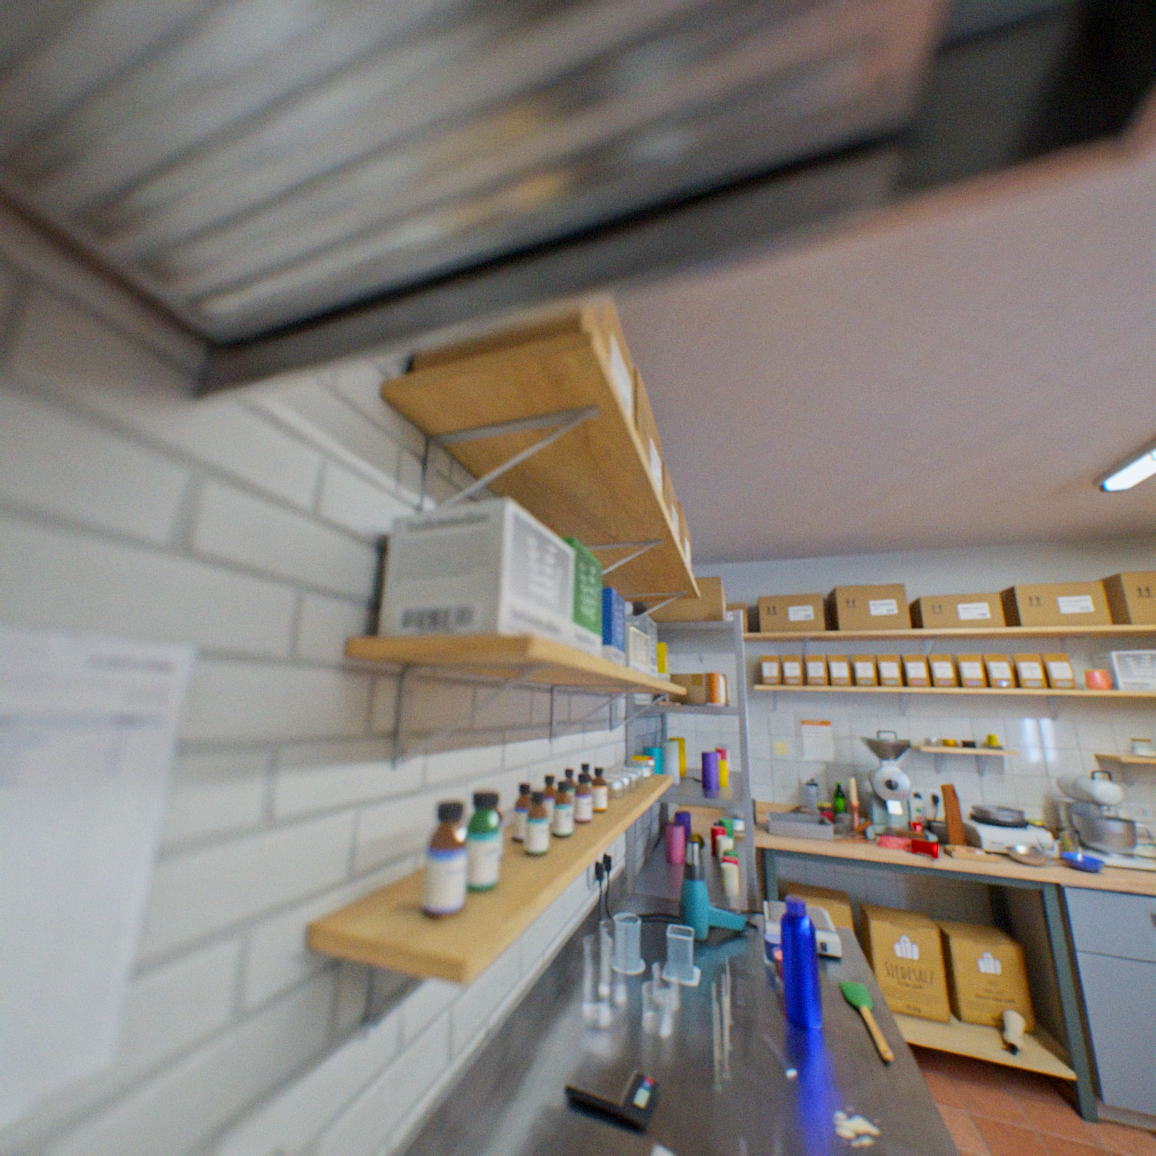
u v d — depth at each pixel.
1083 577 2.731
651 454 1.035
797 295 1.202
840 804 2.779
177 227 0.311
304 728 0.511
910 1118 0.766
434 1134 0.654
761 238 0.264
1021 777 2.629
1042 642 2.728
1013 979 2.196
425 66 0.225
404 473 0.688
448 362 0.652
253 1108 0.443
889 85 0.230
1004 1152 1.727
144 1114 0.363
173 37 0.219
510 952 0.909
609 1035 0.938
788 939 1.024
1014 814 2.318
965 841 2.364
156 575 0.388
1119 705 2.560
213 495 0.433
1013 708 2.707
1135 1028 1.871
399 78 0.230
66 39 0.222
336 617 0.559
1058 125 0.224
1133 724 2.525
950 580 2.946
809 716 3.040
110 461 0.365
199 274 0.345
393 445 0.669
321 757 0.529
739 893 1.731
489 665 0.615
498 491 0.924
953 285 1.160
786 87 0.228
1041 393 1.536
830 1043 0.934
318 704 0.529
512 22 0.209
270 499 0.490
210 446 0.434
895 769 2.538
